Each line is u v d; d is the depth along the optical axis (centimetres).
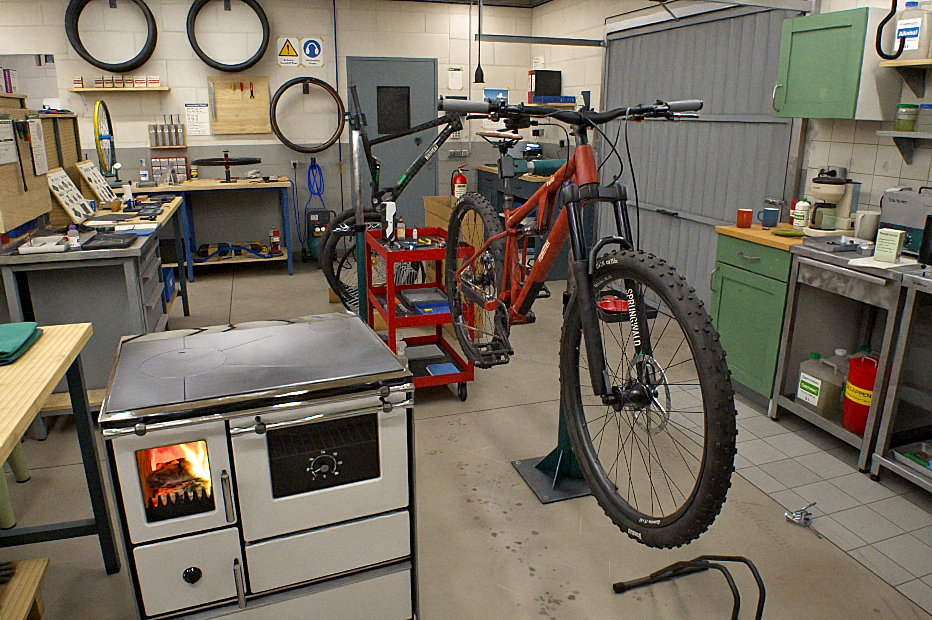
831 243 304.2
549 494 259.1
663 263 144.8
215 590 153.8
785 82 330.8
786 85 330.8
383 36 646.3
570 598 203.2
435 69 671.3
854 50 289.2
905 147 296.0
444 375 335.0
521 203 667.3
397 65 658.7
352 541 165.4
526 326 470.7
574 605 200.2
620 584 205.4
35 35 551.9
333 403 153.4
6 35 544.7
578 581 210.9
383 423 160.0
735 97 406.7
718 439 127.5
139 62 567.4
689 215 459.3
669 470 278.4
